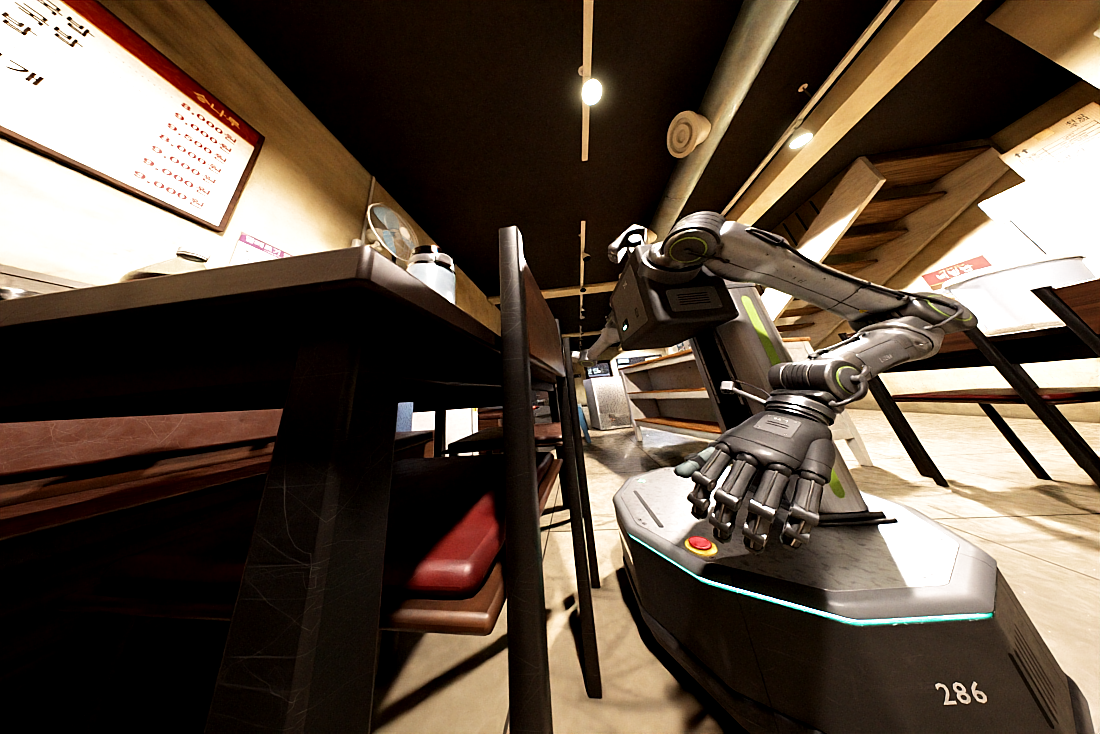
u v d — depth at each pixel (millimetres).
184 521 464
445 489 334
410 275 142
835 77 1258
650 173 1890
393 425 154
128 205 697
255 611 99
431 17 1044
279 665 92
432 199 1967
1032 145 1369
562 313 4972
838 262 2925
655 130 1577
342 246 1382
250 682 92
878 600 289
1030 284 914
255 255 971
